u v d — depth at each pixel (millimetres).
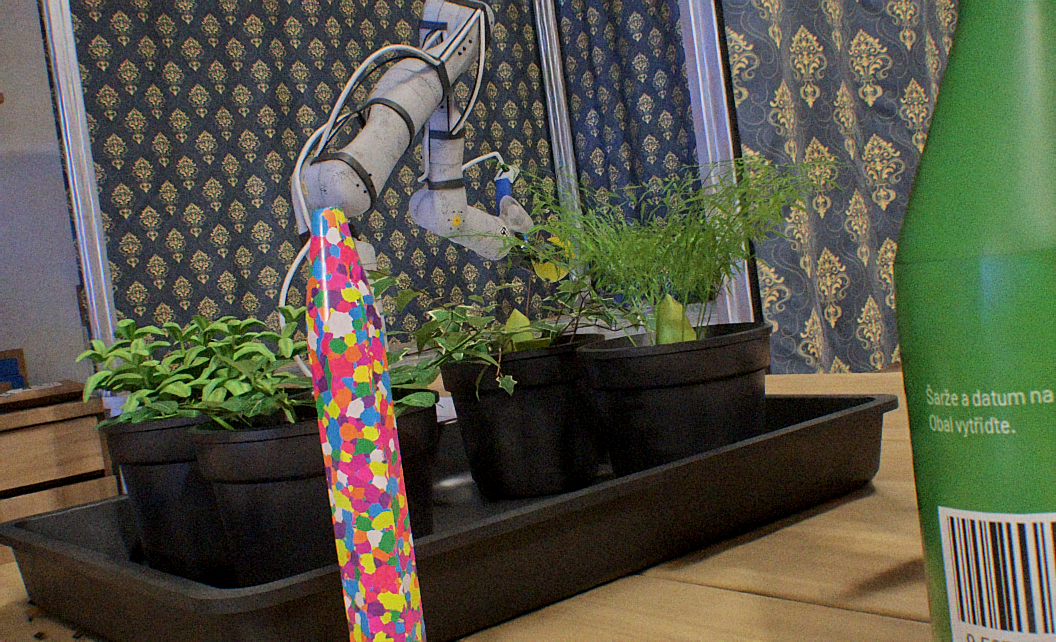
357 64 2764
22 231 2989
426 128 1874
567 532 380
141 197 2424
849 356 1089
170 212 2466
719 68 1014
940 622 239
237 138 2573
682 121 2820
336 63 2719
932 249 227
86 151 2307
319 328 256
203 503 440
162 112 2466
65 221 3057
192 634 335
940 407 229
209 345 457
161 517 444
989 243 218
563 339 602
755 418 477
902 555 383
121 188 2399
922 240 230
